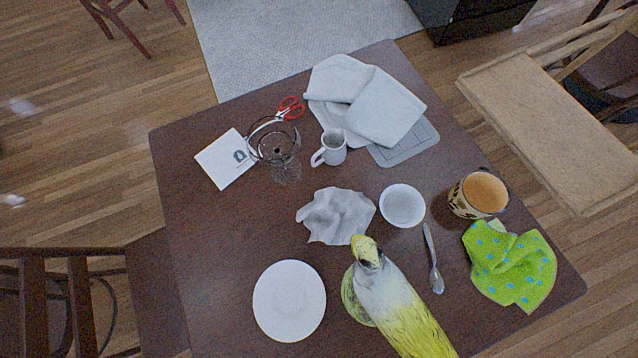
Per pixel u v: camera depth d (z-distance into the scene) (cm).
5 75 181.6
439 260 49.4
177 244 53.8
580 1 173.2
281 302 48.0
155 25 191.5
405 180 55.9
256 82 164.6
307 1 190.7
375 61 69.0
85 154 152.3
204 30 186.0
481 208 51.6
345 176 57.1
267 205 55.8
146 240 83.8
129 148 151.9
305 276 48.3
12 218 139.7
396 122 60.9
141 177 144.1
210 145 62.3
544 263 47.7
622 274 111.3
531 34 165.2
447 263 49.1
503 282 47.0
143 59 178.9
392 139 58.3
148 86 169.2
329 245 51.8
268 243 52.7
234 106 66.4
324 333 46.1
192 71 171.8
